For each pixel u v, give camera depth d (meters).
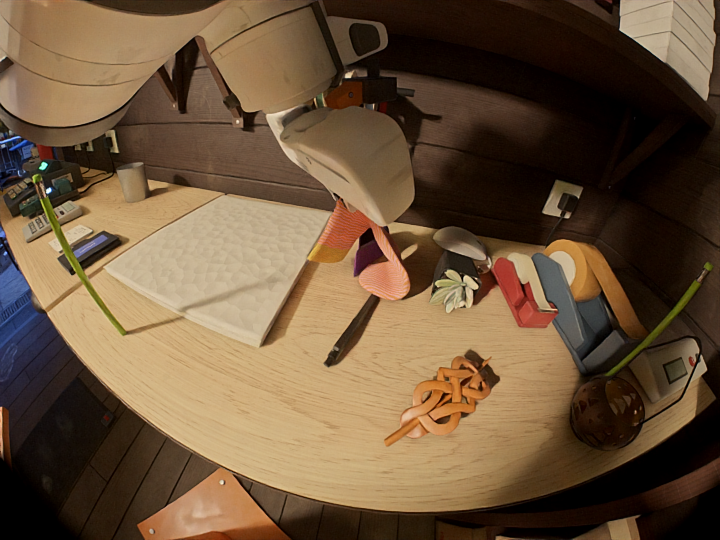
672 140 0.224
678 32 0.105
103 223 0.294
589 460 0.082
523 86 0.323
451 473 0.101
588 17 0.140
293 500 0.393
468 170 0.408
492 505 0.074
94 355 0.110
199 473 0.378
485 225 0.455
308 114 0.191
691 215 0.185
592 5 0.219
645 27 0.152
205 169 0.488
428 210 0.458
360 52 0.138
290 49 0.101
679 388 0.087
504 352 0.205
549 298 0.257
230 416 0.122
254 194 0.500
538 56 0.259
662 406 0.090
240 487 0.382
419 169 0.422
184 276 0.228
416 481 0.098
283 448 0.111
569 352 0.195
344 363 0.186
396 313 0.251
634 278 0.273
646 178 0.294
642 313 0.191
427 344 0.214
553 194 0.391
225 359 0.165
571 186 0.376
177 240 0.288
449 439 0.126
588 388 0.118
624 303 0.165
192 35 0.055
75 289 0.162
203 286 0.223
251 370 0.162
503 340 0.220
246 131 0.431
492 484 0.089
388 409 0.150
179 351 0.156
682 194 0.206
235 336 0.183
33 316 0.458
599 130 0.322
